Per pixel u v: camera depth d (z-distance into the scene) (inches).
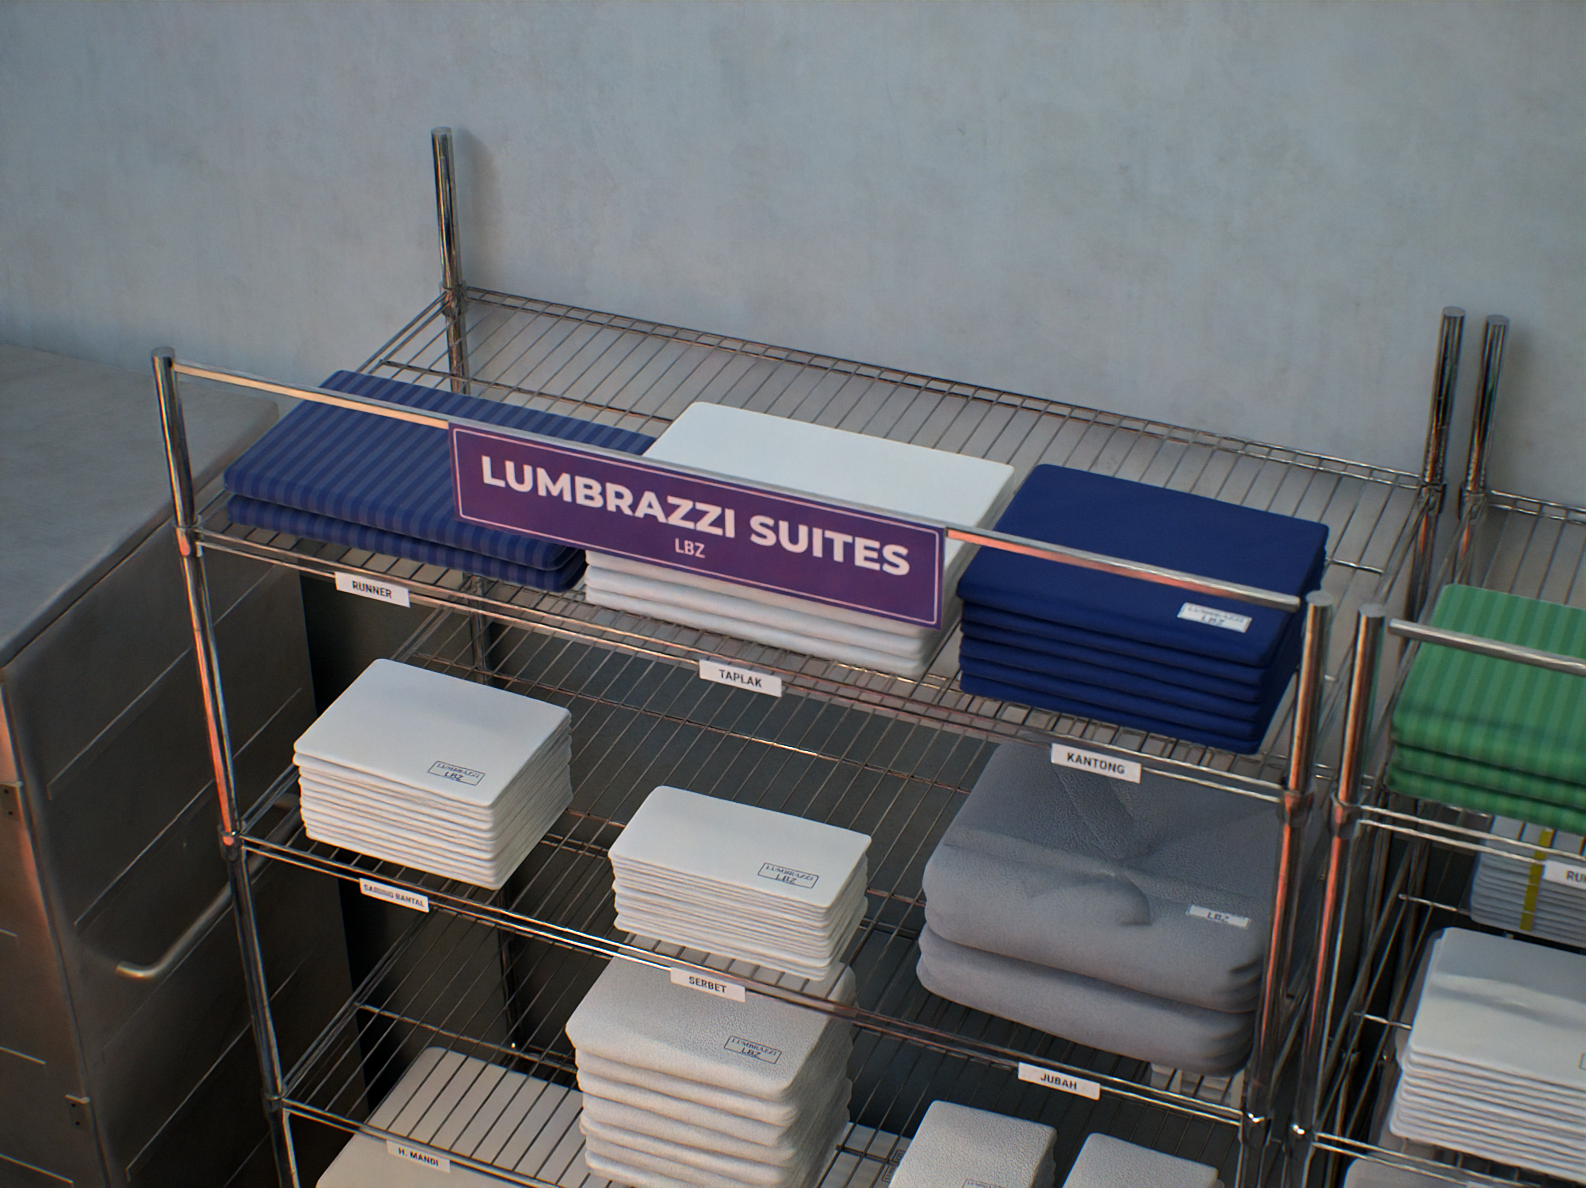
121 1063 132.69
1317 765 125.58
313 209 133.49
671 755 142.51
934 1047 133.62
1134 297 118.38
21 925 125.10
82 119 136.34
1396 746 96.95
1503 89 106.98
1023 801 112.65
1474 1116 103.78
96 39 133.37
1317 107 110.55
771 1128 119.88
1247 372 118.07
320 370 138.58
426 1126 138.69
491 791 116.43
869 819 139.45
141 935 132.13
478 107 126.64
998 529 103.55
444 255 129.52
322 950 149.78
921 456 110.46
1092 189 116.51
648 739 142.57
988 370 123.17
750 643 135.06
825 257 123.49
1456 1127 104.48
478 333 133.41
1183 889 107.84
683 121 122.73
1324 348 116.01
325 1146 155.12
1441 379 112.60
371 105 128.95
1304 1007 112.87
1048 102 115.22
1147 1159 118.75
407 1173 135.95
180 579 128.97
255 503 112.61
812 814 140.78
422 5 124.95
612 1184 135.36
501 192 128.60
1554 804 95.59
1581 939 114.41
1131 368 120.23
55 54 134.88
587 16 121.85
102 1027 130.42
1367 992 130.62
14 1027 129.50
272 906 143.79
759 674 105.04
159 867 132.45
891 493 108.11
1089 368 121.07
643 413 120.95
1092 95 114.26
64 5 133.07
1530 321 111.59
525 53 124.13
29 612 118.71
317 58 128.77
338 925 151.21
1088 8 112.29
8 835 122.06
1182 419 120.53
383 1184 135.30
